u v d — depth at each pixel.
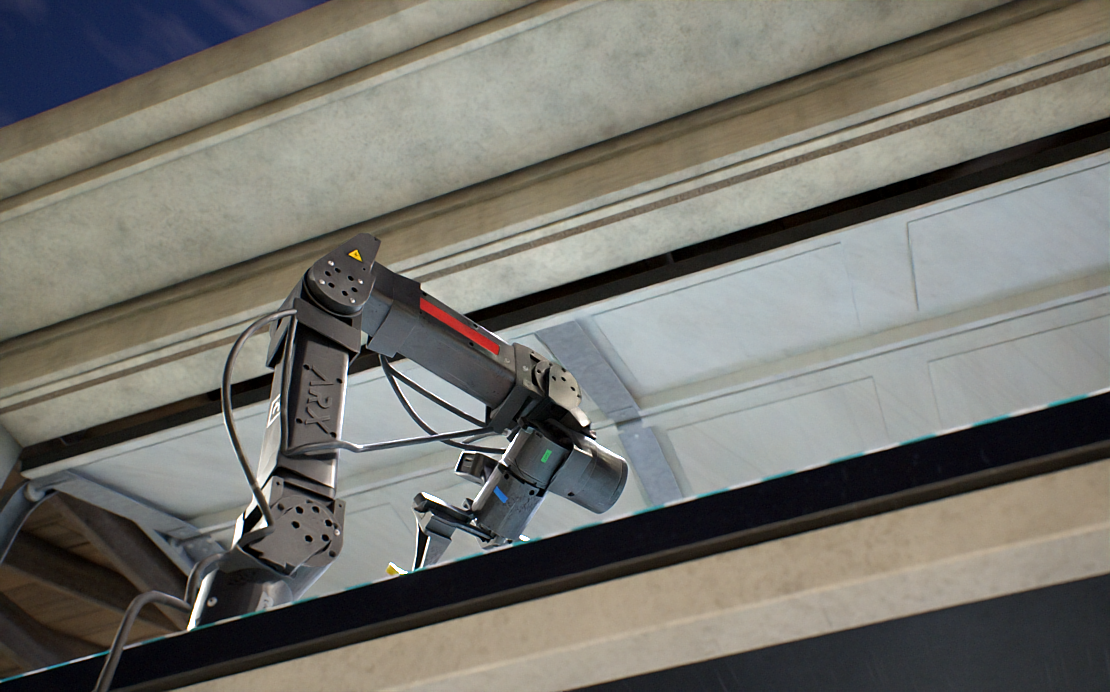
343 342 0.918
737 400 2.414
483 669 0.571
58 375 2.206
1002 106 1.783
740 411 2.477
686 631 0.547
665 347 2.228
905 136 1.820
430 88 1.985
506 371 1.050
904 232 1.964
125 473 2.428
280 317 0.870
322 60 2.006
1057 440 0.520
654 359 2.270
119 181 2.124
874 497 0.538
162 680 0.648
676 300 2.064
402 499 2.695
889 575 0.516
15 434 2.309
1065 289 2.207
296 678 0.618
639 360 2.265
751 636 0.549
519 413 1.079
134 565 3.216
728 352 2.286
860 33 1.909
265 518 0.734
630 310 2.075
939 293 2.176
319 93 2.003
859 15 1.887
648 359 2.266
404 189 2.128
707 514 0.572
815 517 0.545
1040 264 2.125
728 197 1.902
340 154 2.078
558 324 2.029
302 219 2.177
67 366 2.196
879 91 1.820
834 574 0.526
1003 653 0.620
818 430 2.514
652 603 0.557
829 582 0.524
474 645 0.584
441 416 2.380
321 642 0.621
